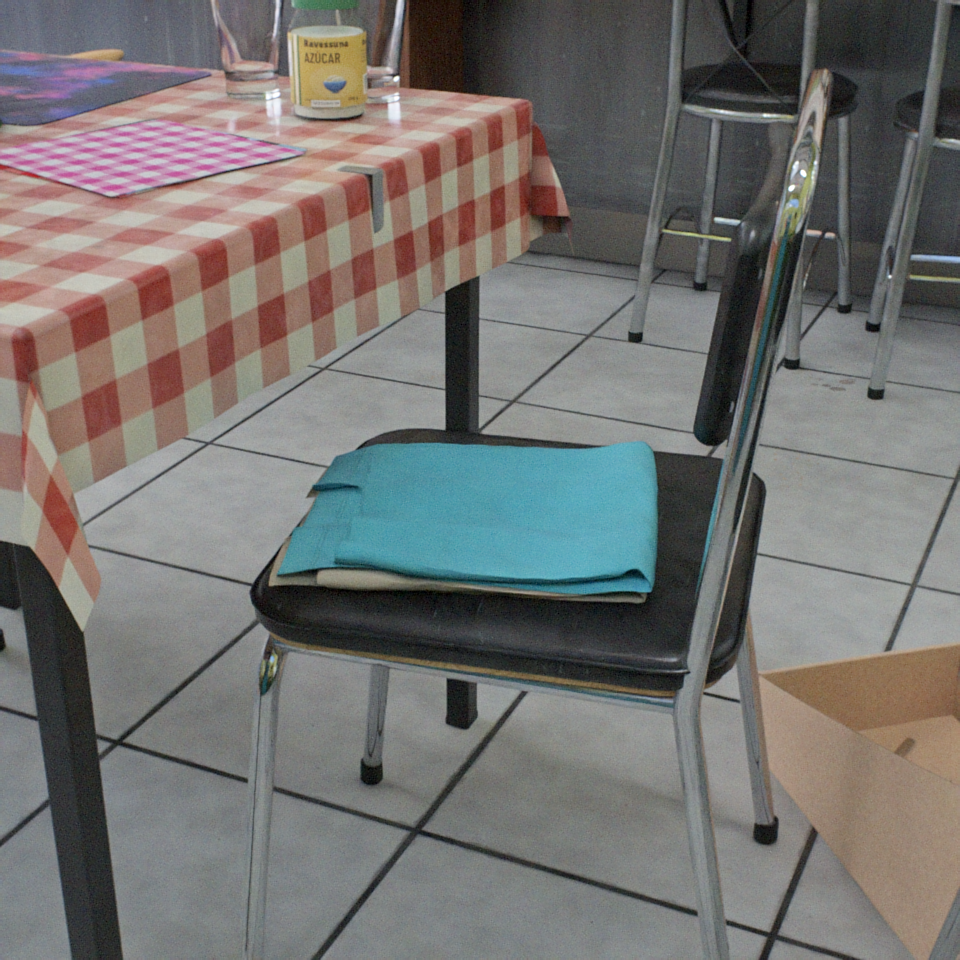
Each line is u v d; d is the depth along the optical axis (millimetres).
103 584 2179
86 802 1140
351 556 1222
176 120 1473
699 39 3321
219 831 1676
